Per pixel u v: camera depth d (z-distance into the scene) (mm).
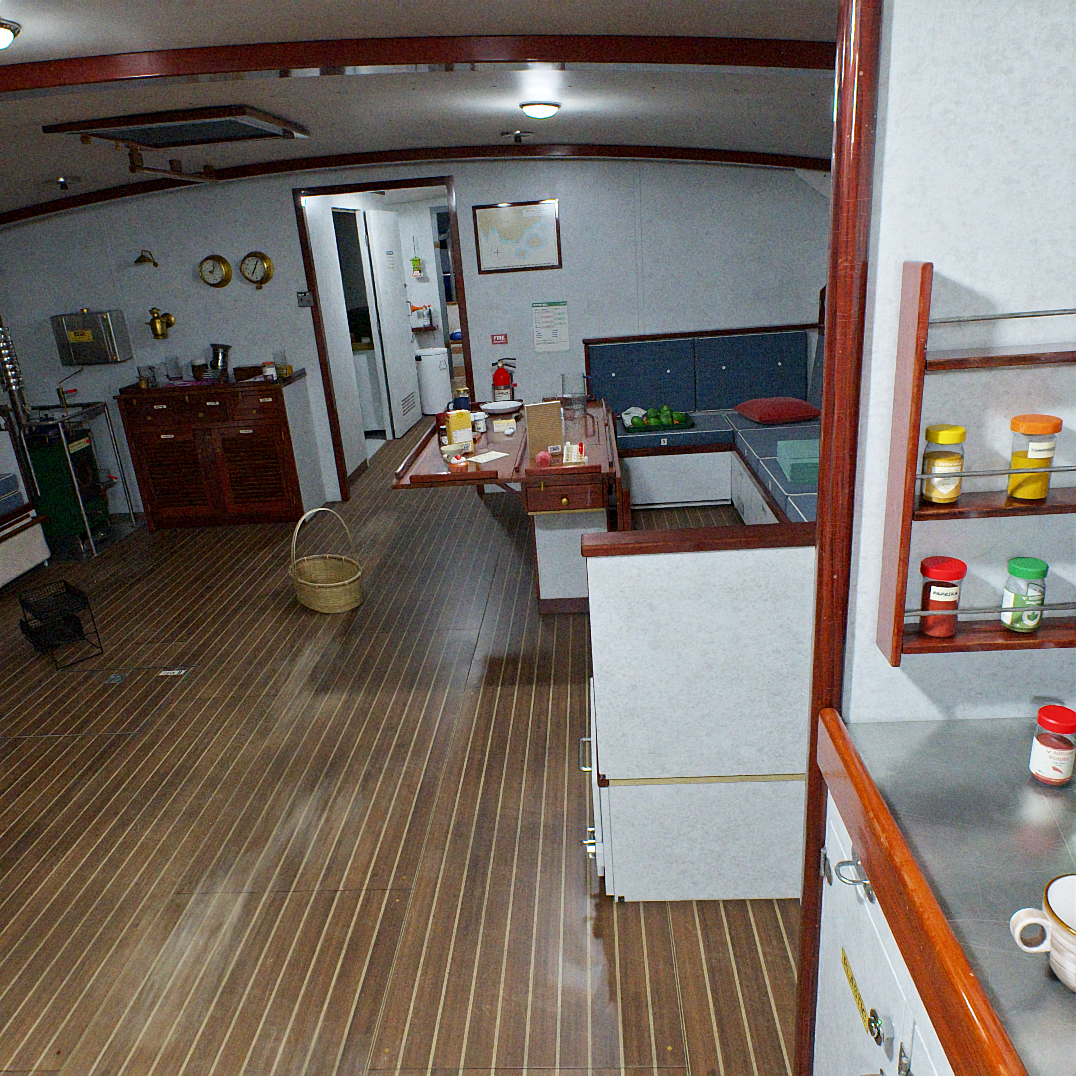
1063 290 919
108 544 5037
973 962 753
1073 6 828
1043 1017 698
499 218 4916
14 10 1586
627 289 5027
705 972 1871
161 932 2102
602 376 5124
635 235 4920
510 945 1983
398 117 3238
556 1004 1822
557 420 3300
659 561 1768
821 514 1019
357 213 6607
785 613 1795
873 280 925
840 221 897
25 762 2879
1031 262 911
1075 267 910
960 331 939
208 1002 1894
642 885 2065
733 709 1882
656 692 1877
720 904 2054
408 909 2114
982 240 905
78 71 1985
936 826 920
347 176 4889
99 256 5117
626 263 4976
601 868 2103
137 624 3914
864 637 1074
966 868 859
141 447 5053
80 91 2080
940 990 721
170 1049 1788
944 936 733
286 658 3473
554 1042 1737
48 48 1877
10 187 3955
